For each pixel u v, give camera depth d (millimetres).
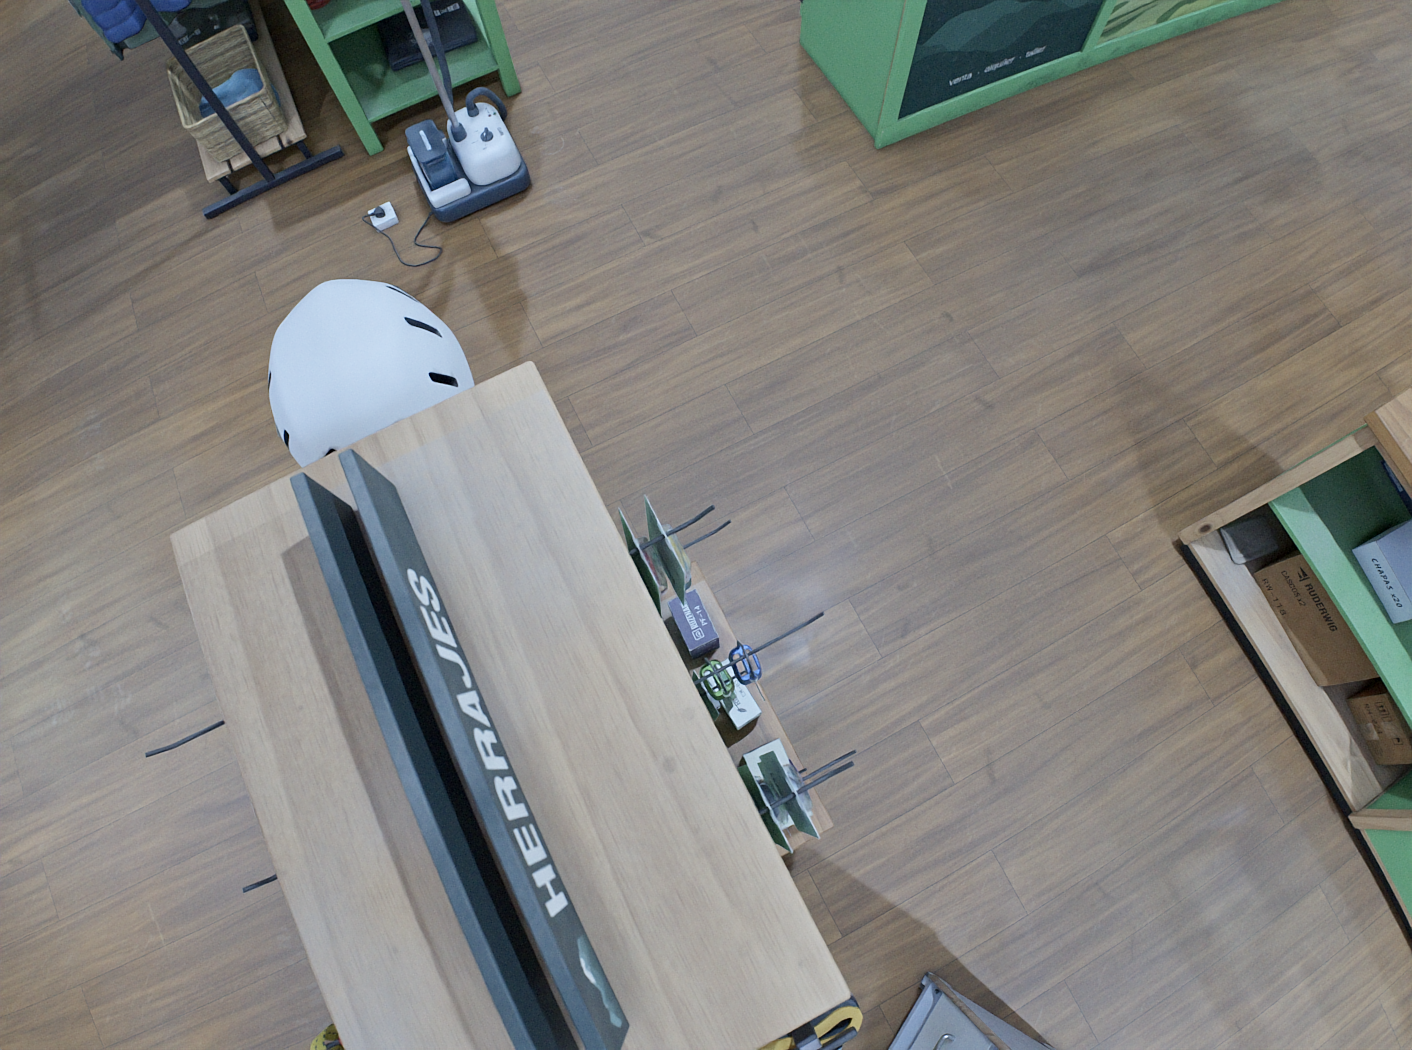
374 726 603
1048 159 2702
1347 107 2815
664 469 2358
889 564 2268
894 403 2420
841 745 2119
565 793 588
